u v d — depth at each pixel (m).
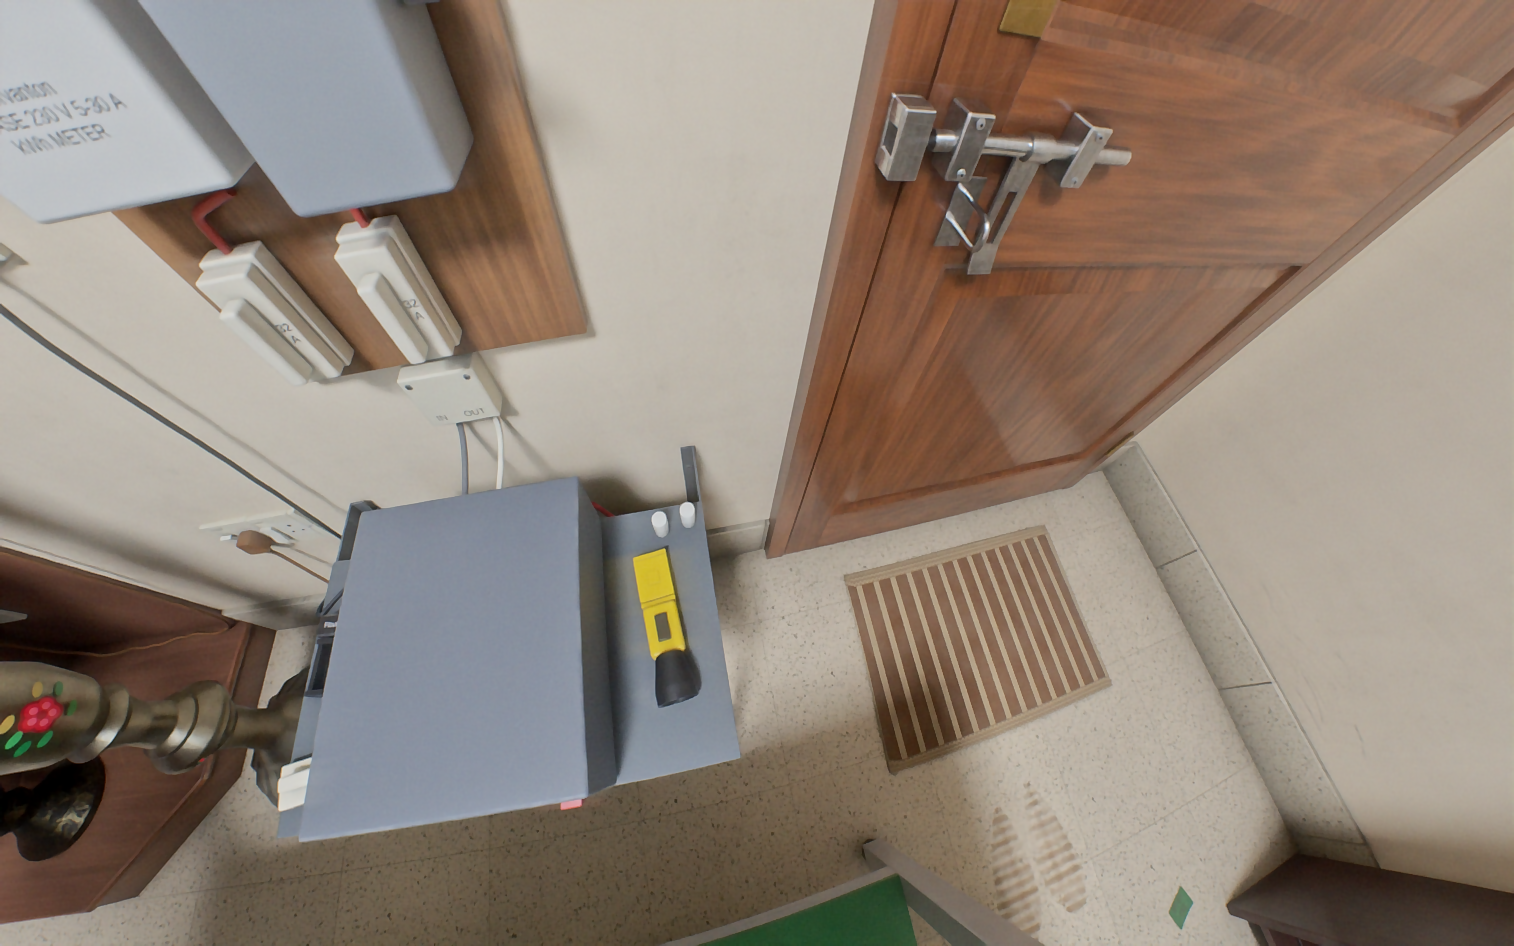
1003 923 0.414
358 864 0.723
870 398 0.626
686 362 0.542
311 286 0.318
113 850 0.610
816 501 0.882
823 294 0.473
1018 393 0.717
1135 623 1.077
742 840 0.815
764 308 0.499
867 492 0.913
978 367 0.626
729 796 0.853
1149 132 0.351
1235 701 0.951
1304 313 0.758
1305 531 0.797
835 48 0.296
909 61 0.280
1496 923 0.479
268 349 0.295
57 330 0.289
